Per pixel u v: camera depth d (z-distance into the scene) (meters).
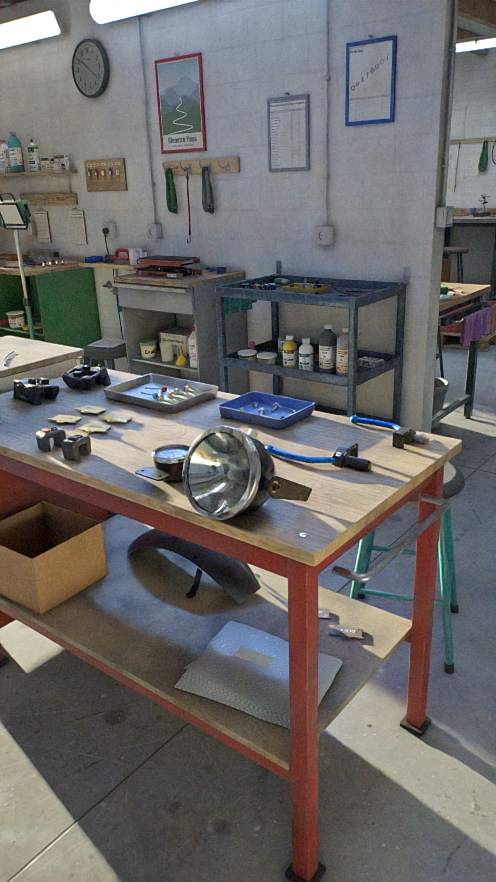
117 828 1.550
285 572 1.172
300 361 3.151
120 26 3.763
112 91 3.943
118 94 3.922
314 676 1.236
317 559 1.093
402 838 1.501
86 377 1.975
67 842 1.522
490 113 6.960
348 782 1.644
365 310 3.366
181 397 1.881
